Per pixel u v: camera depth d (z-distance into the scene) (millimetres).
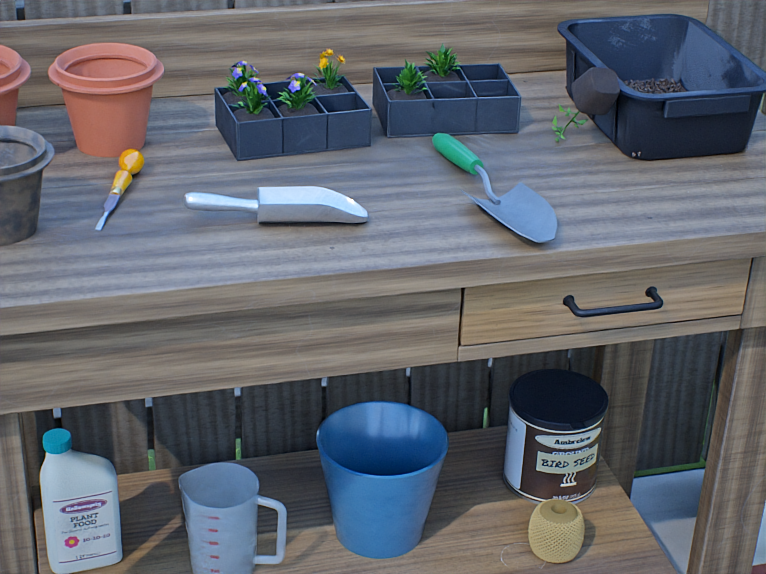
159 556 2236
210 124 2014
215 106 1995
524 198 1812
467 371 2569
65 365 1681
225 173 1883
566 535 2210
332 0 2187
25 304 1586
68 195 1813
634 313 1853
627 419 2532
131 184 1845
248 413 2494
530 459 2343
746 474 2099
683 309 1870
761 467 2100
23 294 1602
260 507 2347
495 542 2291
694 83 2139
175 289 1625
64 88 1848
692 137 1949
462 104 1985
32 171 1649
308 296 1673
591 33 2137
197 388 1743
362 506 2179
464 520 2335
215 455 2519
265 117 1912
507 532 2313
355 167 1910
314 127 1925
